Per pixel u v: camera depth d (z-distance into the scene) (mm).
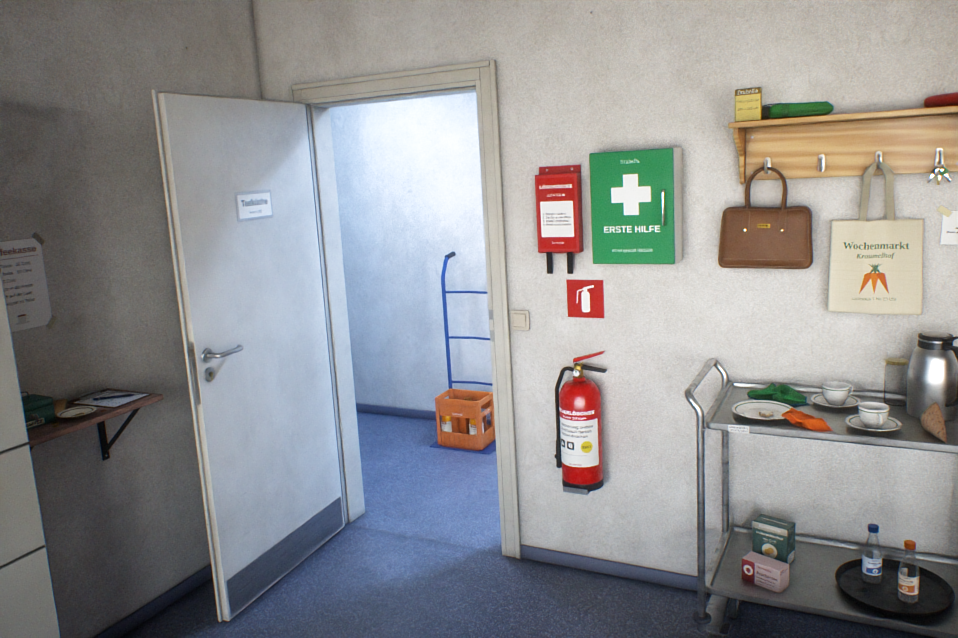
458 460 4569
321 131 3553
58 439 2746
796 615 2865
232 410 3035
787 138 2609
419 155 5013
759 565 2512
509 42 3008
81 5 2777
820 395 2597
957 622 2273
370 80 3297
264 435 3216
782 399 2563
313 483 3540
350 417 3813
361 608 3084
